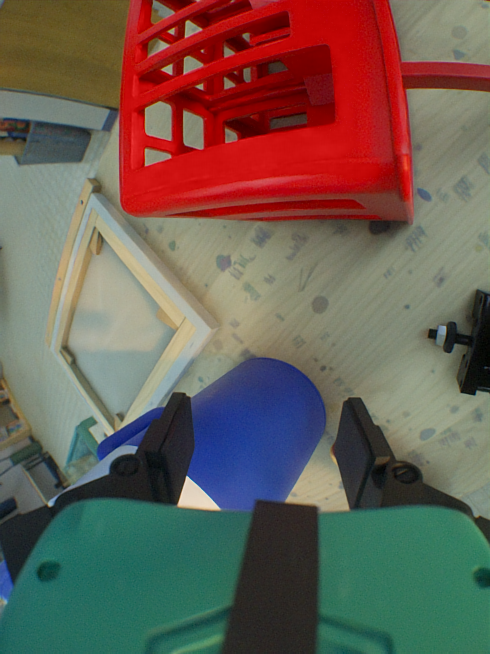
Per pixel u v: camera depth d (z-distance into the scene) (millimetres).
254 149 113
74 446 795
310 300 311
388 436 308
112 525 50
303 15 82
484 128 182
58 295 531
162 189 142
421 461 295
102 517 52
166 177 138
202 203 141
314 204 175
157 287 383
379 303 278
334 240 282
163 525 52
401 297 266
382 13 67
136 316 445
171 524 52
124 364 496
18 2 421
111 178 402
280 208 186
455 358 254
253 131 259
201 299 379
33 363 2685
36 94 872
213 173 125
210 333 365
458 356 252
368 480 91
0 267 2641
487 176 195
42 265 2050
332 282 295
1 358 3450
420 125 210
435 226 233
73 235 456
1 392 3501
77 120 1146
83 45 830
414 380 279
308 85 157
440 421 275
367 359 298
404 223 246
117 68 1060
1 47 555
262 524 52
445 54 170
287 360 344
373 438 96
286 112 258
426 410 280
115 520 51
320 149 100
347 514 55
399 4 165
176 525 52
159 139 167
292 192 117
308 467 372
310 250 296
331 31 81
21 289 2402
